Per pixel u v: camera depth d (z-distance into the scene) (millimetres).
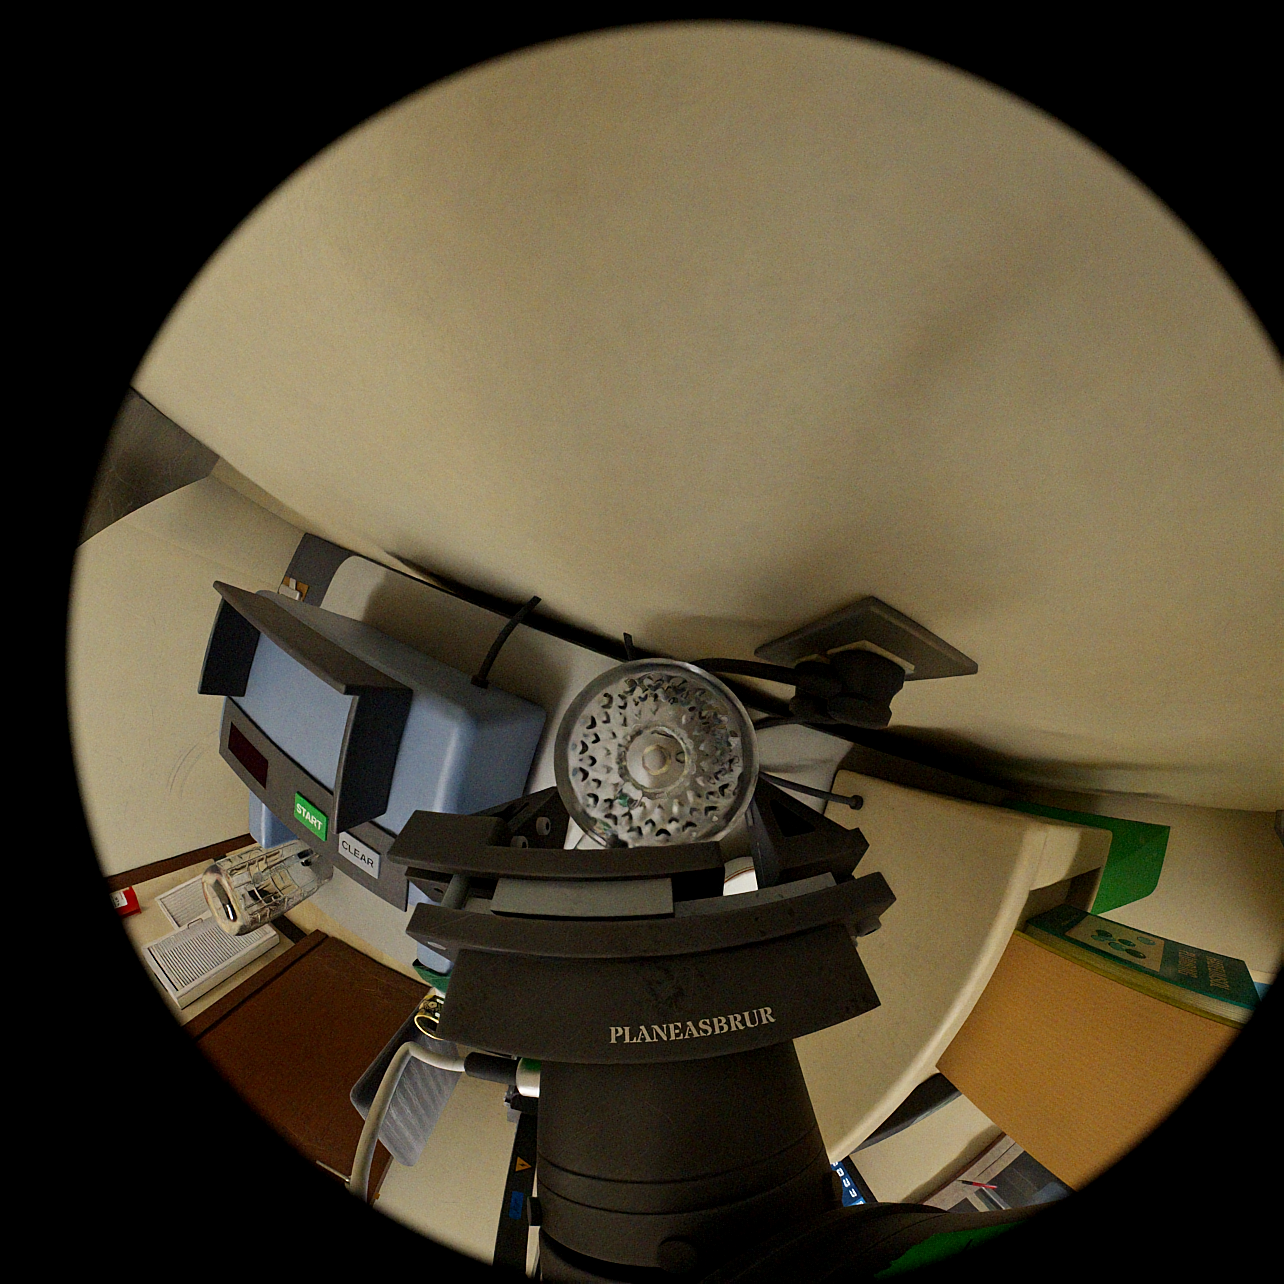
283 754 89
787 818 101
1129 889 144
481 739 148
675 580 138
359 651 125
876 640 113
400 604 248
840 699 124
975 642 92
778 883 81
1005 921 103
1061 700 97
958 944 118
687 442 59
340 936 572
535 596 266
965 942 115
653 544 111
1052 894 173
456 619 264
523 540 141
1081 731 116
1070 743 142
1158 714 59
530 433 64
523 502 102
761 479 64
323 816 92
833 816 304
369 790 98
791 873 79
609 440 63
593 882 52
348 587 228
